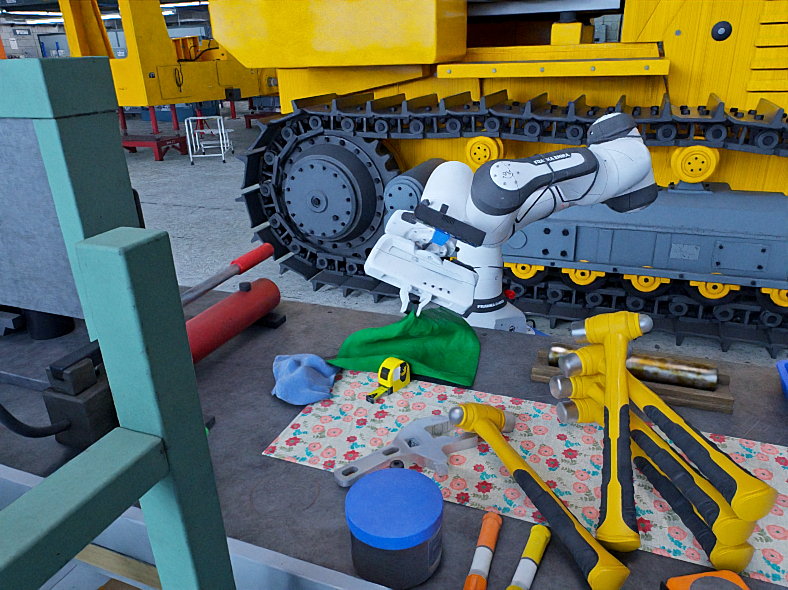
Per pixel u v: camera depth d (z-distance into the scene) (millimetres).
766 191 2787
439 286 1029
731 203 2702
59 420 833
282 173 3634
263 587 592
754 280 2694
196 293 1031
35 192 959
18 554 302
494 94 2976
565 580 619
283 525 704
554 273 3339
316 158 3349
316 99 3390
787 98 2826
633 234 2845
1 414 732
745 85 2870
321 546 672
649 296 2962
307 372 965
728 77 2883
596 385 822
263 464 809
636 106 2888
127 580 750
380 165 3368
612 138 1179
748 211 2654
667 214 2775
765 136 2548
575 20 3218
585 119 2674
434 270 1041
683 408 898
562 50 3158
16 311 1179
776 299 2711
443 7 2830
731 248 2697
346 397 955
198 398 418
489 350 1088
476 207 1039
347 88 3570
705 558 637
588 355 806
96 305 365
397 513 612
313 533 691
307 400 933
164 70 8245
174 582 453
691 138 2661
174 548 435
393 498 633
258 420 906
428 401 936
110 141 975
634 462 755
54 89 868
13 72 867
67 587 1479
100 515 348
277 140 3493
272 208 3788
